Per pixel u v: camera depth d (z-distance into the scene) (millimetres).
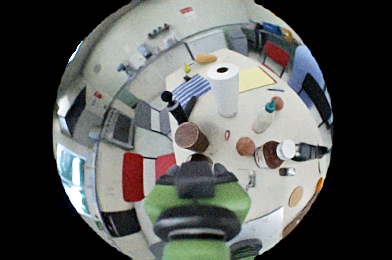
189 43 1272
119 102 1899
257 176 250
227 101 290
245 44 1126
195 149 311
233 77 202
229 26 1183
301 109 220
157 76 1731
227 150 342
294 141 213
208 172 62
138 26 805
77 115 838
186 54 1470
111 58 1152
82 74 795
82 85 650
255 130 299
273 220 114
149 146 1618
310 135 161
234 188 62
